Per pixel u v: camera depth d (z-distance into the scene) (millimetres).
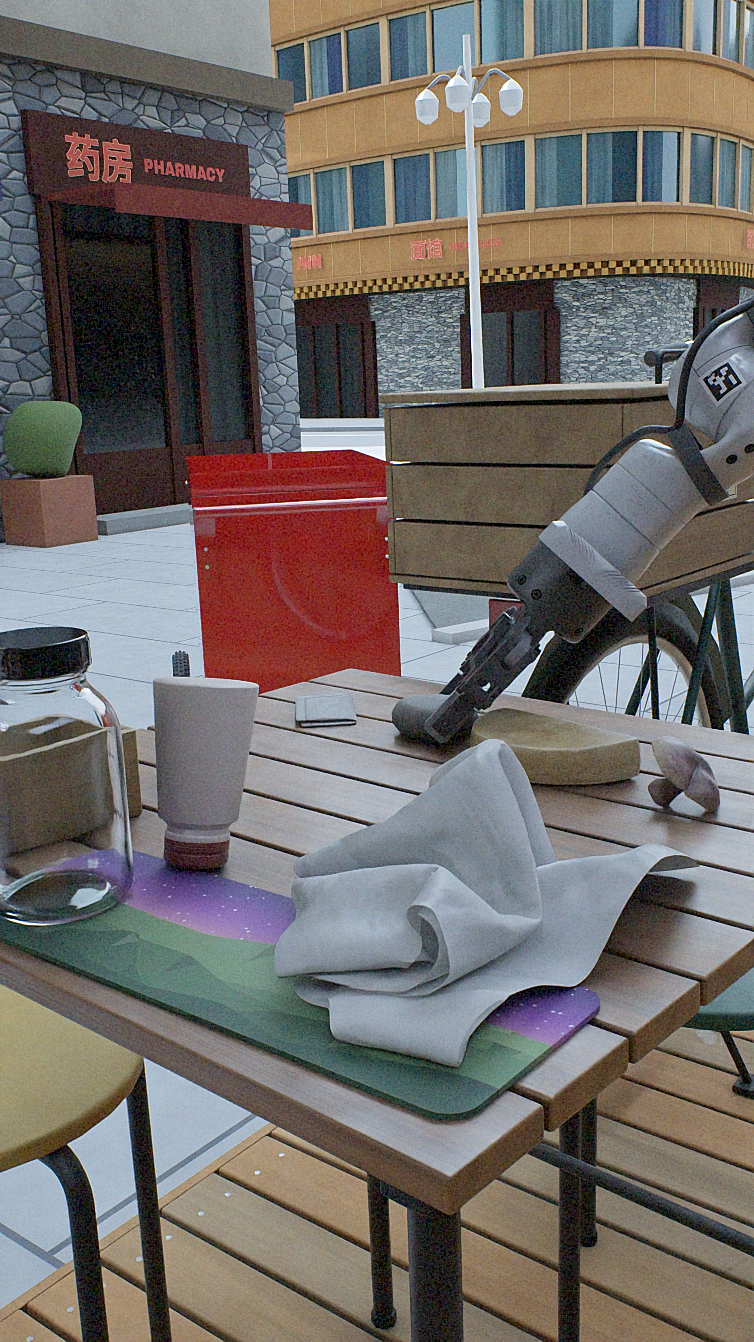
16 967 632
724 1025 1098
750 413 885
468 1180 461
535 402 1708
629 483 919
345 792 873
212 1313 1396
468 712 948
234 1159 1668
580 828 788
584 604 934
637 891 691
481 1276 1436
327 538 3081
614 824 793
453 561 1451
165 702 718
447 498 1438
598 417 1300
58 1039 1095
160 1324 1262
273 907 681
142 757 974
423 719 972
